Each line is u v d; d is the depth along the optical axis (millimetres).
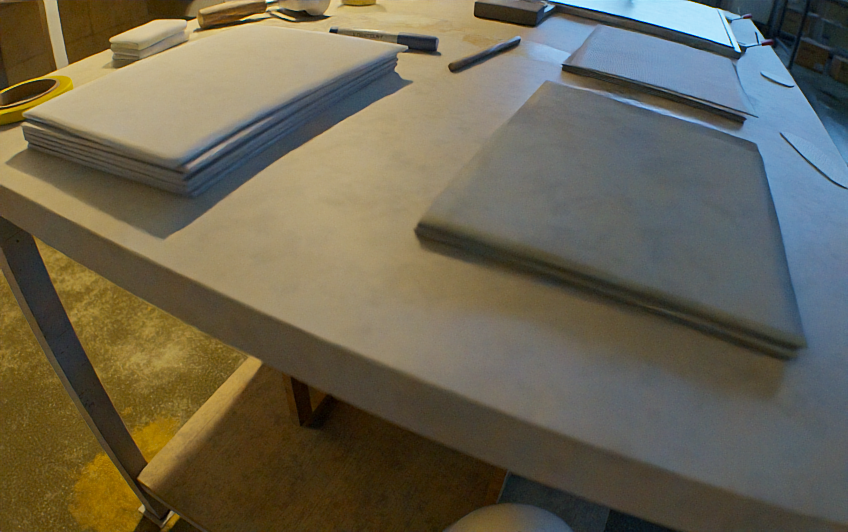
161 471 829
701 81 587
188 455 863
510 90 505
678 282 267
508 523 561
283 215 310
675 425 206
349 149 381
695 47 783
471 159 359
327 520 797
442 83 507
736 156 410
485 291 267
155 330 1317
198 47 500
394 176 353
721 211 332
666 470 189
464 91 493
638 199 334
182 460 853
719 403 215
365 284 266
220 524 768
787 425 204
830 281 294
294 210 315
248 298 252
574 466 209
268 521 784
